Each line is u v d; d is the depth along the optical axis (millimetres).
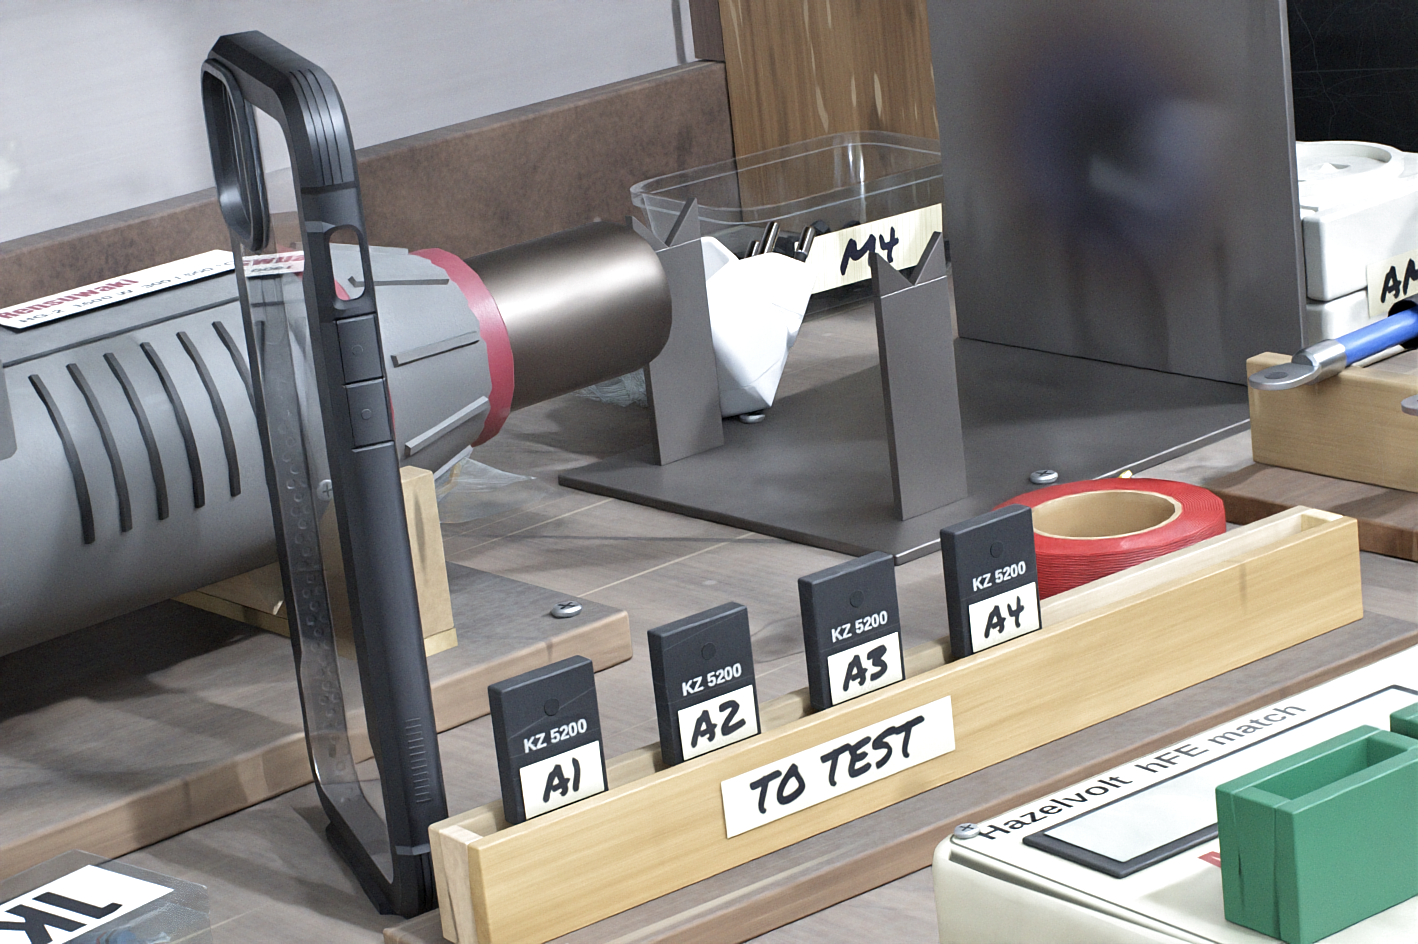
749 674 705
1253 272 991
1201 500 858
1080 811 634
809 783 710
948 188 1075
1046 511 869
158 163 1156
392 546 684
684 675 696
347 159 663
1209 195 996
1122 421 985
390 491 681
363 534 682
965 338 1088
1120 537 838
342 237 1174
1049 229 1047
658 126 1253
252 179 704
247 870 753
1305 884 568
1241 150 982
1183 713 756
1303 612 787
